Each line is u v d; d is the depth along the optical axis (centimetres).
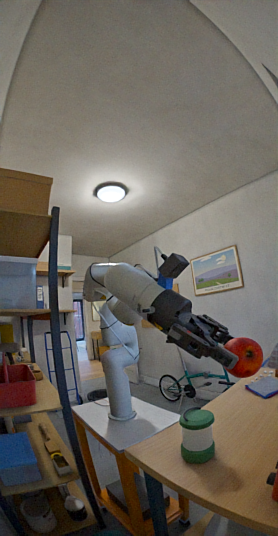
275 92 69.5
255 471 25.3
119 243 370.0
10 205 77.3
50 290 76.9
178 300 33.2
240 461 30.4
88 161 155.8
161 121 121.4
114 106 105.0
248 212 205.7
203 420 37.4
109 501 58.2
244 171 182.0
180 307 32.2
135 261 370.9
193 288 263.5
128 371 342.5
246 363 24.3
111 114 111.4
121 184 196.0
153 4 39.6
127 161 162.7
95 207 235.0
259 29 19.8
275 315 175.1
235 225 219.0
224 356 24.9
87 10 39.6
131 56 70.2
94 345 556.7
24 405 61.3
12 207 77.8
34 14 33.7
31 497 50.1
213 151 154.4
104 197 204.0
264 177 188.2
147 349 328.3
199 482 26.6
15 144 117.7
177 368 272.2
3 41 29.5
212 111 111.4
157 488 36.8
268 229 186.8
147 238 347.3
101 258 439.3
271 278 182.4
